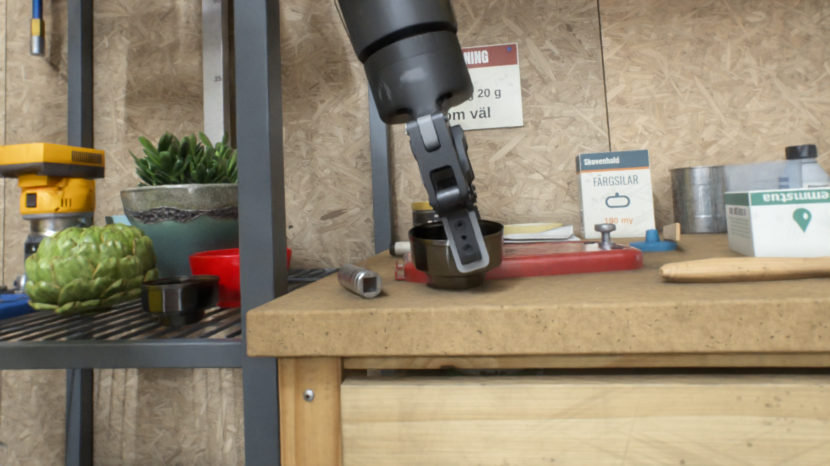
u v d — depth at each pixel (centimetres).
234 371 95.1
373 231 93.0
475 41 92.6
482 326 30.6
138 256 57.0
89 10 103.9
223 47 95.1
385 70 36.0
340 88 95.8
